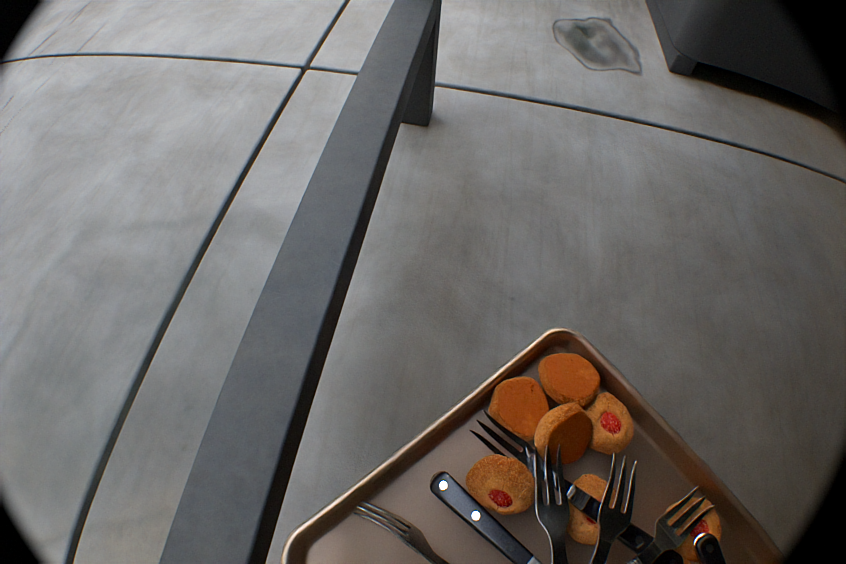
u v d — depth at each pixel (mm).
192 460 338
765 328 416
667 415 369
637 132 563
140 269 430
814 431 358
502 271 441
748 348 404
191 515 166
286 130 540
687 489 335
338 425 359
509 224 473
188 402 363
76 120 552
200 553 159
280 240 453
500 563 308
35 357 375
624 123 571
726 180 525
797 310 428
